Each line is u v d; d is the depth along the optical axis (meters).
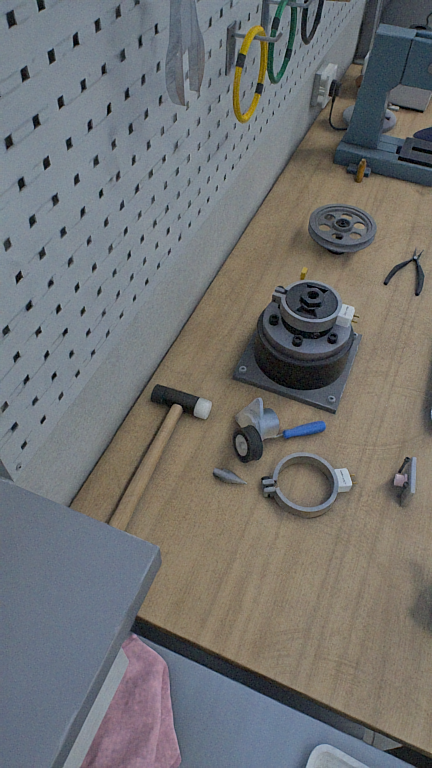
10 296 0.503
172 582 0.771
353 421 0.952
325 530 0.826
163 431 0.895
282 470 0.887
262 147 1.208
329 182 1.418
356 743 0.659
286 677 0.701
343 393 0.989
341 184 1.414
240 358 1.034
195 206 0.873
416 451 0.918
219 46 0.818
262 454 0.905
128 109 0.590
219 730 0.663
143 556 0.340
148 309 0.891
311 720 0.672
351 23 1.685
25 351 0.555
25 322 0.539
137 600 0.334
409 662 0.716
